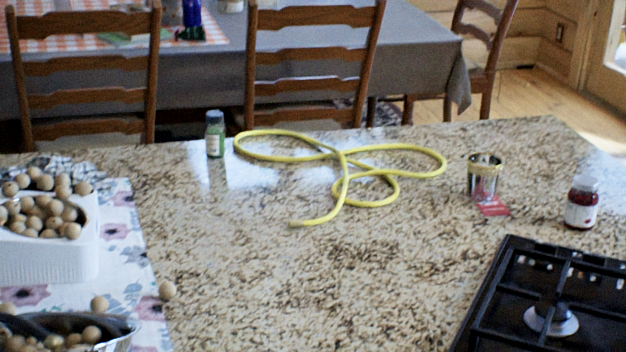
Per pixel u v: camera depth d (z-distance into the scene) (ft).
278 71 11.094
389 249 5.749
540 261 5.633
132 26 9.184
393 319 5.047
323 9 9.577
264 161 6.864
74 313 4.676
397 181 6.656
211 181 6.511
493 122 7.809
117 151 6.903
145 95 9.797
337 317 5.039
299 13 9.546
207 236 5.790
